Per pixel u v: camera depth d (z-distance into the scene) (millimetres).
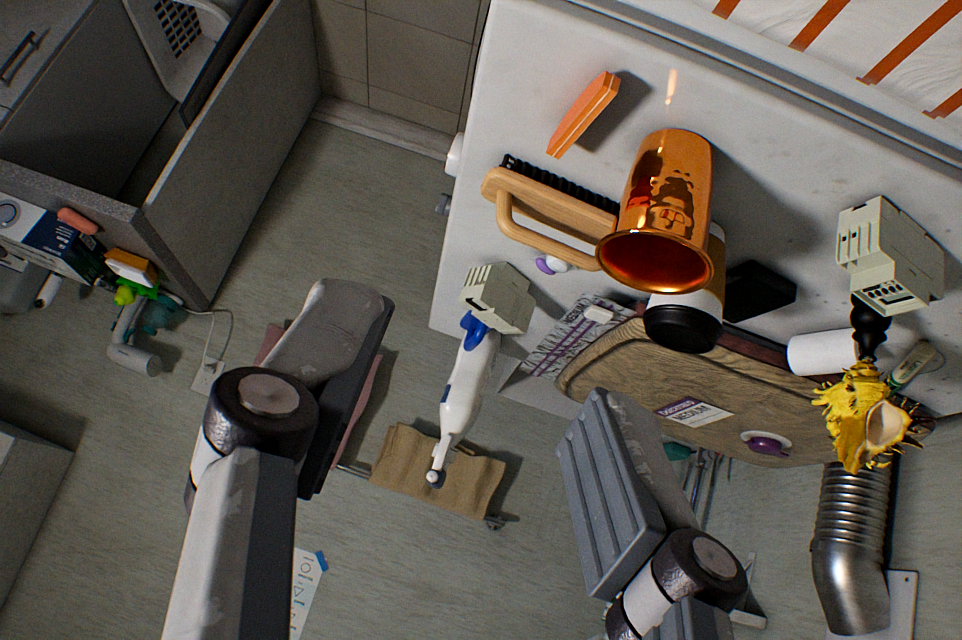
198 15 1756
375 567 1659
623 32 369
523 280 719
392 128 2094
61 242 1336
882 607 784
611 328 706
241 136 1617
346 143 2069
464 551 1703
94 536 1578
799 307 578
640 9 342
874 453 449
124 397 1710
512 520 1747
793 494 1140
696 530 76
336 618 1602
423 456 1687
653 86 392
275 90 1718
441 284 823
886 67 310
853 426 461
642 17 376
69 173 1617
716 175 451
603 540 81
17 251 1427
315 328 81
